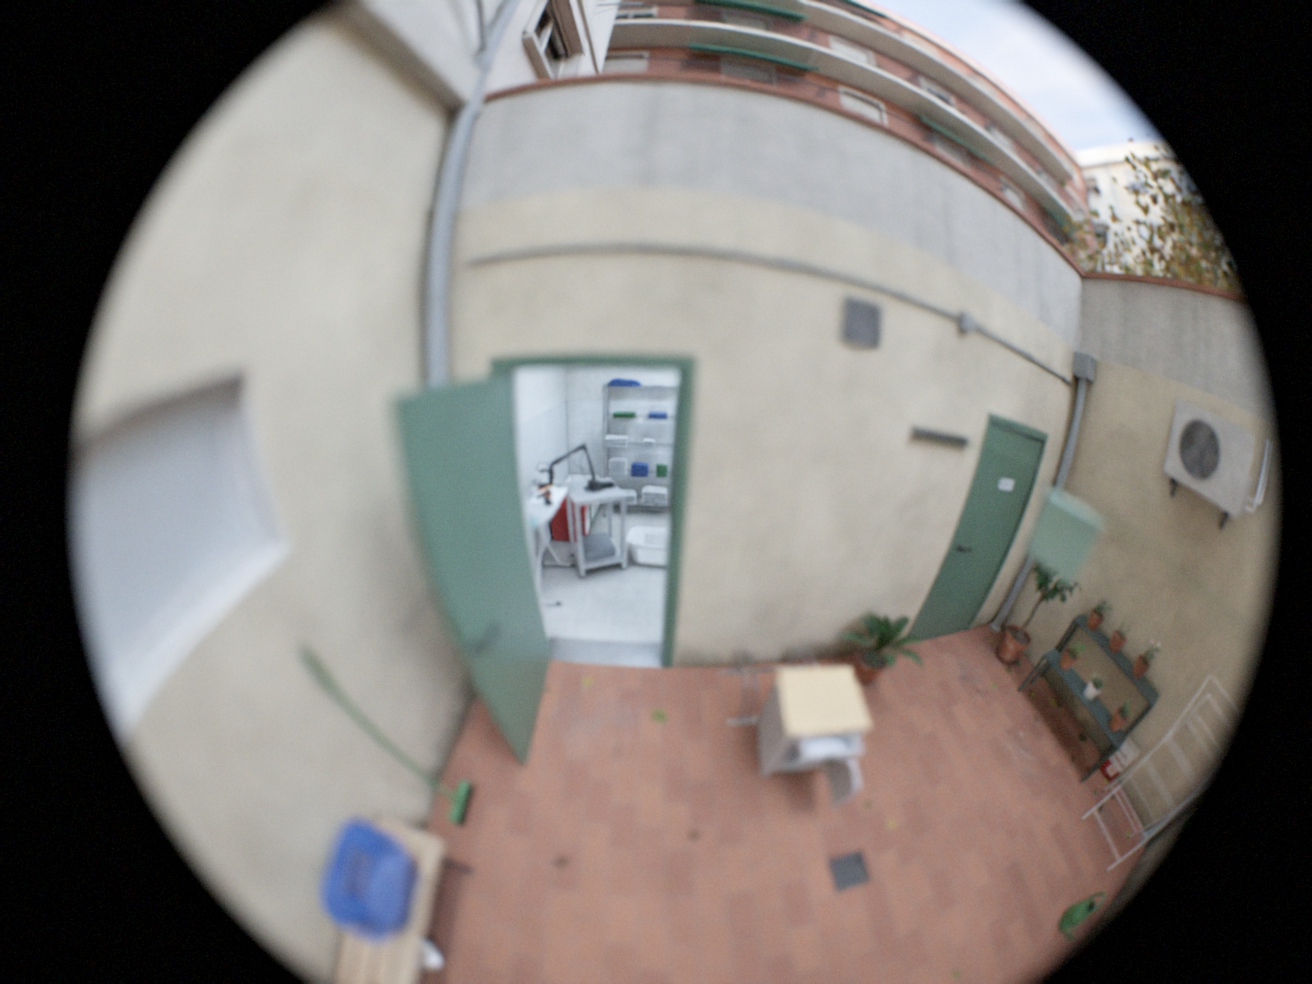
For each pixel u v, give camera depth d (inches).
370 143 17.60
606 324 57.18
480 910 24.16
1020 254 45.52
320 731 23.24
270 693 16.96
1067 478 69.56
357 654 35.86
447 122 29.79
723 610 84.72
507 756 59.97
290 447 24.97
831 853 40.39
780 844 44.48
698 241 51.30
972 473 72.19
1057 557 29.81
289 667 21.55
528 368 59.50
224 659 11.46
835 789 49.58
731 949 23.11
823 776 58.98
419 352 51.26
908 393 63.59
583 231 49.38
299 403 25.50
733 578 80.68
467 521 45.84
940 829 37.40
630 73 31.86
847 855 39.05
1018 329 55.10
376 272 33.44
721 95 36.00
